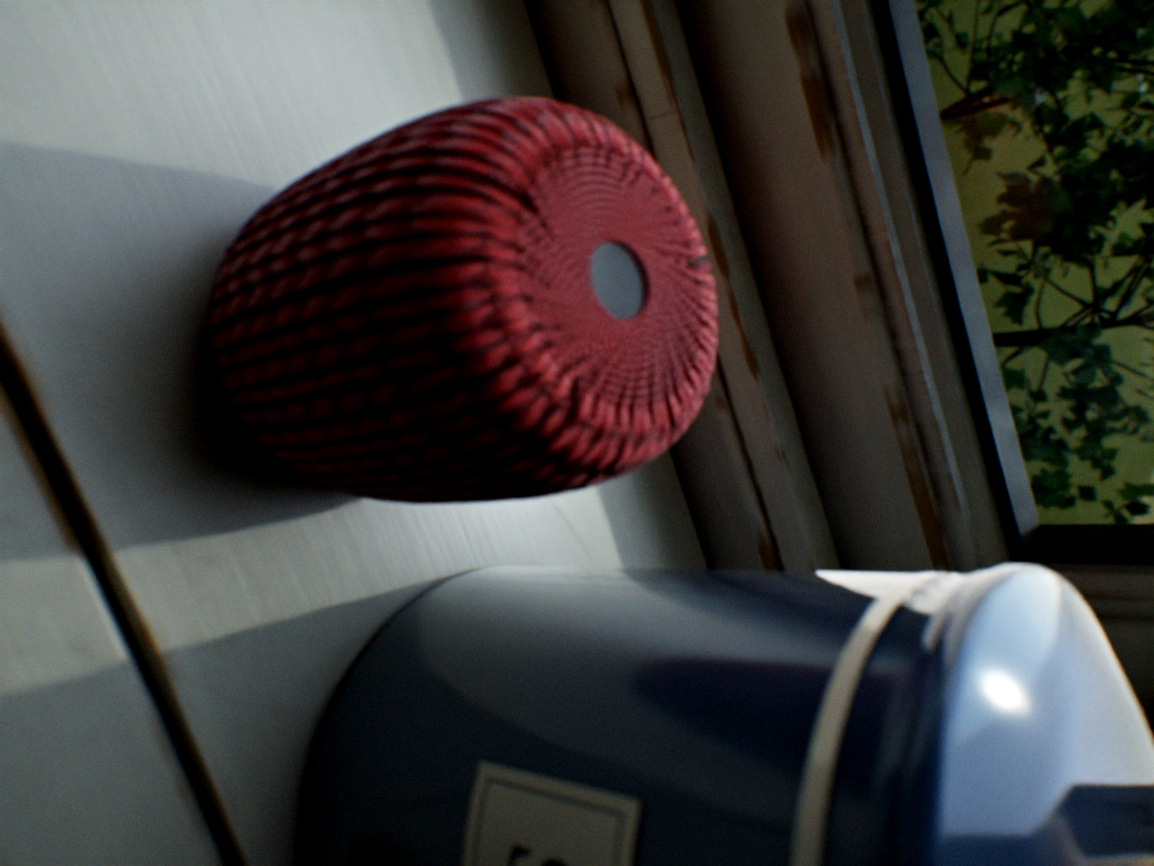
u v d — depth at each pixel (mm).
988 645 107
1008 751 100
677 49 231
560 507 223
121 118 153
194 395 156
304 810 160
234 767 153
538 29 244
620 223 137
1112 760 118
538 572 182
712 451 258
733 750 111
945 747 96
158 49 160
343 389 130
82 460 141
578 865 116
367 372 122
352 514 177
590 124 136
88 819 136
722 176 241
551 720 131
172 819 145
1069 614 129
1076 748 109
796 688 113
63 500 143
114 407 145
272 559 163
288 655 163
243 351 139
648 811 113
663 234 145
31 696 132
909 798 93
